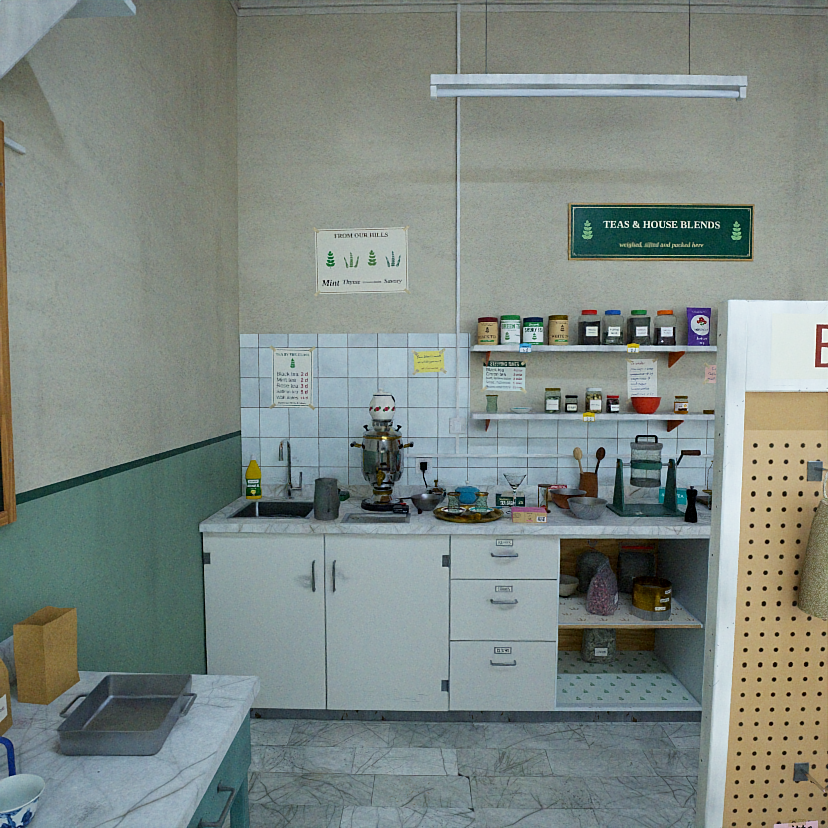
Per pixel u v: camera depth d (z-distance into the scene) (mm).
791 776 990
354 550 2576
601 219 3028
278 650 2613
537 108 3011
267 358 3116
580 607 2807
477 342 3095
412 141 3037
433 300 3087
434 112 3024
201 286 2588
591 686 2798
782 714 983
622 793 2205
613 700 2672
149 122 2075
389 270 3081
